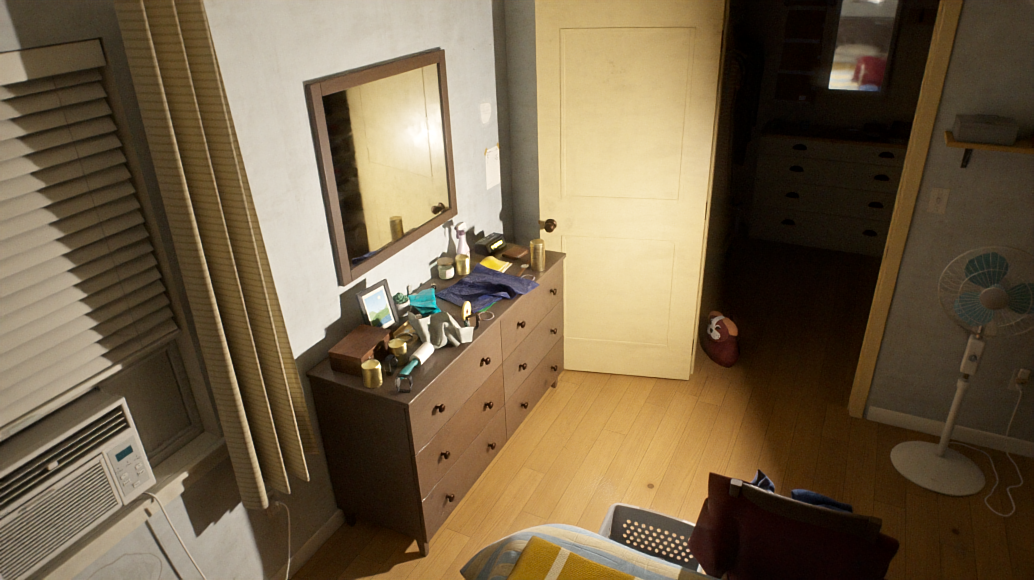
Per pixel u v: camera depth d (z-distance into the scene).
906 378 3.272
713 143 3.257
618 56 3.088
